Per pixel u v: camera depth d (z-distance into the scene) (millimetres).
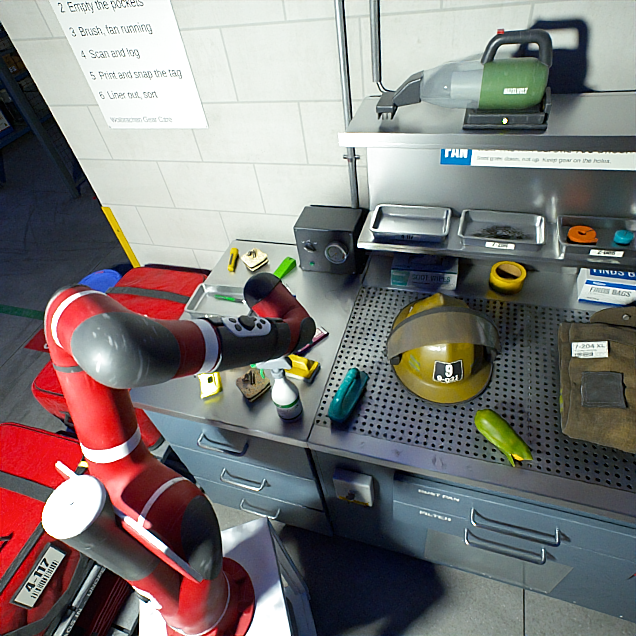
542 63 924
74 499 588
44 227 3902
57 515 576
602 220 1234
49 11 1357
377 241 1351
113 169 1743
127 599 1678
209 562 804
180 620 847
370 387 1218
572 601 1459
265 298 952
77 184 4178
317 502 1463
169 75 1383
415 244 1317
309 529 1710
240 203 1674
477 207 1344
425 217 1393
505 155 1208
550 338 1367
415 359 1154
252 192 1619
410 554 1619
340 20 1116
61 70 1492
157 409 1275
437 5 1051
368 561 1740
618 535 1006
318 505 1481
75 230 3794
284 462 1301
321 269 1564
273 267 1632
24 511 1241
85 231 3760
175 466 1993
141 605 1045
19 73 5296
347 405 1140
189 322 689
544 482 983
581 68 1055
